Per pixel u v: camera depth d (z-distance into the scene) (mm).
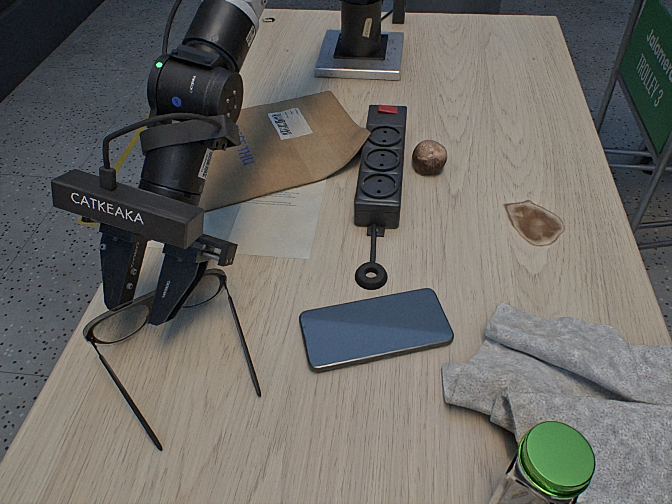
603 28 3044
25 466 464
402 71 911
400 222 658
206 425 484
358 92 868
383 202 625
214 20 483
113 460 465
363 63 899
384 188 642
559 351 490
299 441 472
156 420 489
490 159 739
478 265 607
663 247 1888
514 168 724
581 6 3249
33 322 1736
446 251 623
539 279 591
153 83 470
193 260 486
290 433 477
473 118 809
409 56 946
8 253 1952
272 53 967
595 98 2554
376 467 455
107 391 511
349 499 438
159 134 470
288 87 885
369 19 863
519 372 481
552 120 799
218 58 478
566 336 508
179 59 471
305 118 813
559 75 887
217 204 684
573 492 337
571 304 566
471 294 579
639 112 1620
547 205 672
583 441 348
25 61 2811
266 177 715
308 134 784
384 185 646
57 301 1793
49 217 2079
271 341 544
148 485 450
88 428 486
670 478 428
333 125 799
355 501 436
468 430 475
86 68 2884
